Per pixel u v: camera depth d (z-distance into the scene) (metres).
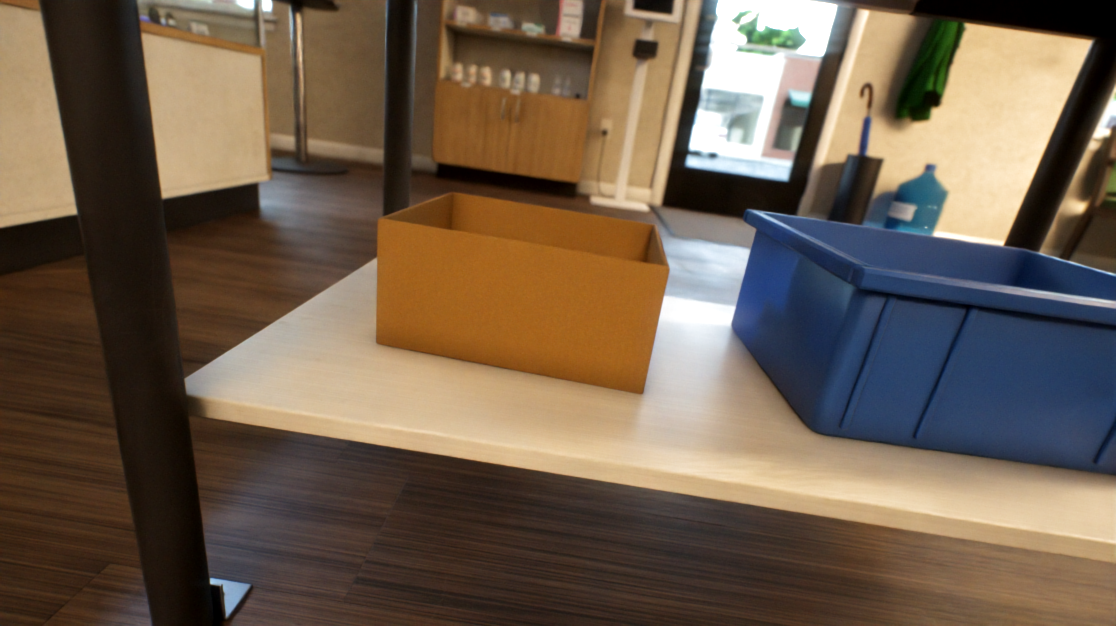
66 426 0.639
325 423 0.369
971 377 0.411
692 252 2.116
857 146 3.134
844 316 0.408
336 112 3.285
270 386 0.393
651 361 0.531
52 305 0.931
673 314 0.679
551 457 0.365
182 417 0.352
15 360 0.756
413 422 0.375
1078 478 0.428
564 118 2.898
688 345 0.585
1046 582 0.618
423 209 0.535
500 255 0.438
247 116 1.653
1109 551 0.358
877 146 3.126
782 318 0.514
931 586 0.587
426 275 0.453
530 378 0.461
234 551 0.505
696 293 1.565
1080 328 0.394
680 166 3.245
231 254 1.321
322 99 3.265
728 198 3.288
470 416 0.392
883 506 0.359
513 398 0.425
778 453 0.402
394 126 0.704
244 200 1.720
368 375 0.428
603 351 0.452
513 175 3.101
